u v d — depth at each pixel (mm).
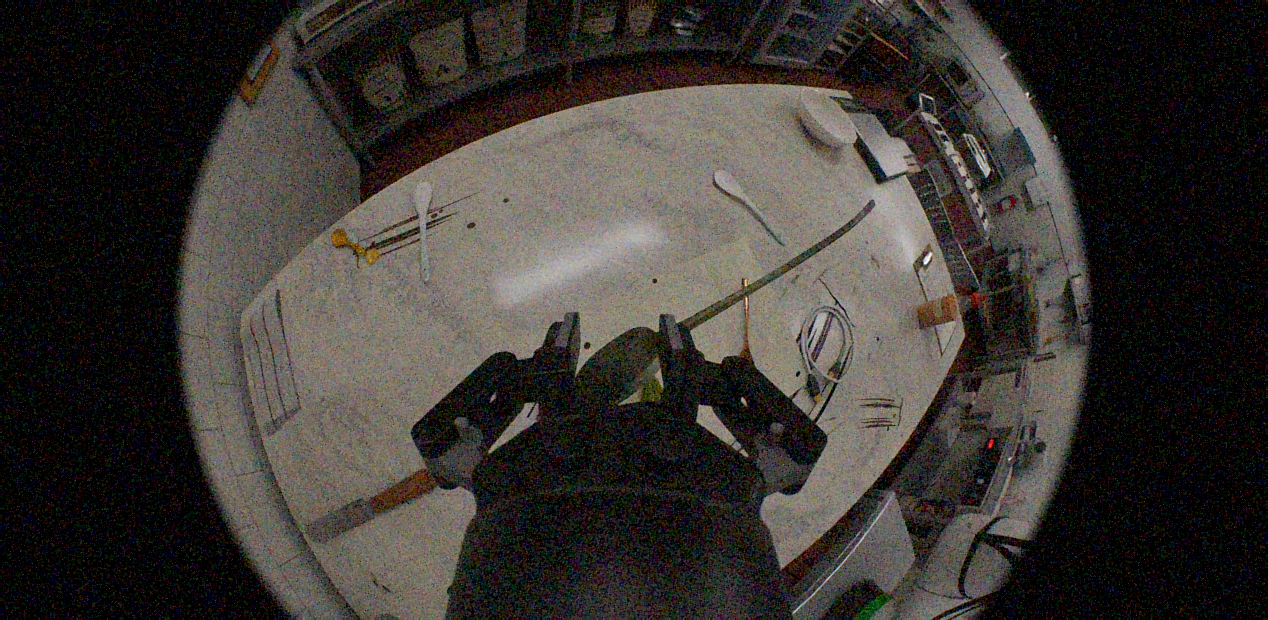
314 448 263
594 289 382
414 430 87
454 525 298
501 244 371
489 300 358
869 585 315
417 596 251
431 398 324
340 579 212
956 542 186
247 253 287
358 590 218
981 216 893
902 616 179
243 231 268
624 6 1327
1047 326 1028
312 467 254
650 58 1633
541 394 104
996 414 857
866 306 464
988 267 2007
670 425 91
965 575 125
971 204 851
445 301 347
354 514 257
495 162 387
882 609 232
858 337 448
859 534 367
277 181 400
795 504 381
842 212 490
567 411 98
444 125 1310
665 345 154
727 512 51
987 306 1790
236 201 230
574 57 1268
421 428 87
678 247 411
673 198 423
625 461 88
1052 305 1025
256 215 317
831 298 448
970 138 1264
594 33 1236
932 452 1327
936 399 1651
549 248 381
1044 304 1206
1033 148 1031
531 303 366
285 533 178
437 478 90
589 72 1522
